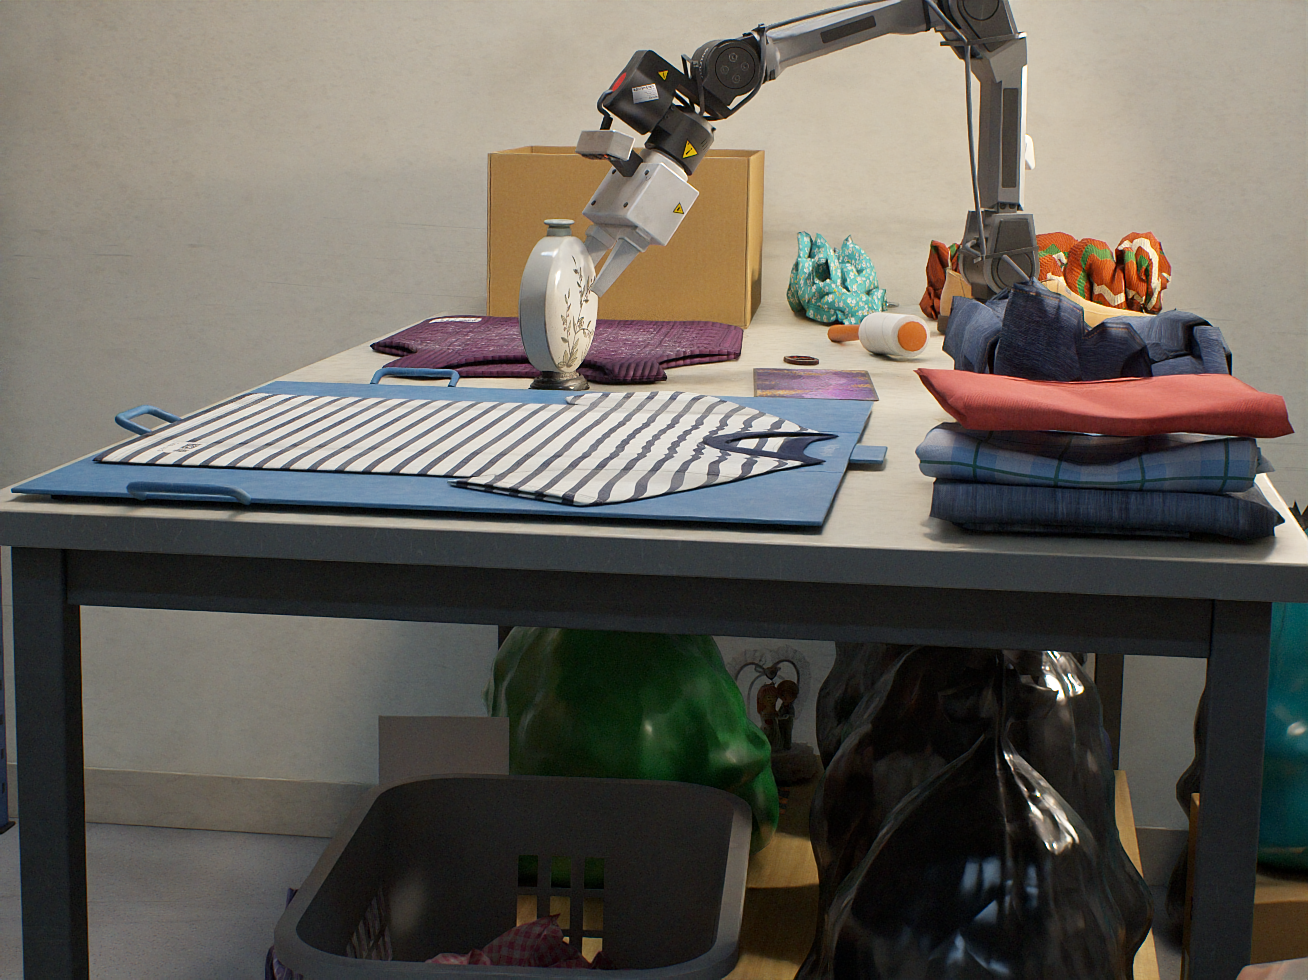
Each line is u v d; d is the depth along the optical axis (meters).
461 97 3.709
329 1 3.713
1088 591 1.725
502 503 1.830
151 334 3.834
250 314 3.807
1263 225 3.576
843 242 3.494
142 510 1.833
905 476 2.052
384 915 2.462
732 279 3.232
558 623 1.823
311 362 3.805
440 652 3.850
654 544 1.763
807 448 2.130
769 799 3.159
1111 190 3.598
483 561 1.782
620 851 2.554
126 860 3.783
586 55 3.673
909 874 2.055
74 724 1.901
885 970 2.018
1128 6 3.554
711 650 3.147
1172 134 3.574
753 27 3.633
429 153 3.729
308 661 3.882
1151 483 1.752
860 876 2.107
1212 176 3.575
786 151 3.655
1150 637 1.764
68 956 1.911
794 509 1.826
